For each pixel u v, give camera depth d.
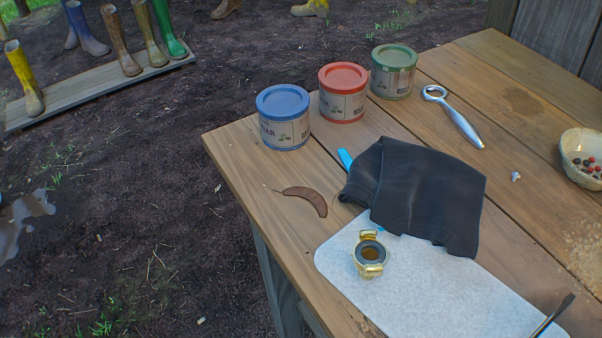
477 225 0.502
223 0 2.858
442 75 0.767
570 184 0.558
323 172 0.596
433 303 0.440
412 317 0.430
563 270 0.459
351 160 0.594
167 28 2.314
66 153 1.890
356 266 0.437
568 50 0.779
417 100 0.711
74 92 2.174
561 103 0.699
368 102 0.711
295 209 0.550
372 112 0.691
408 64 0.663
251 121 0.686
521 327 0.410
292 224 0.532
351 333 0.425
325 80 0.636
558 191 0.549
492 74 0.768
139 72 2.240
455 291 0.448
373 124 0.668
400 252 0.490
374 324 0.431
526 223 0.514
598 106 0.693
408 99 0.714
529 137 0.634
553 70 0.781
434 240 0.489
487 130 0.649
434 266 0.473
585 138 0.591
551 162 0.592
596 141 0.584
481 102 0.703
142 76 2.245
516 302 0.431
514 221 0.521
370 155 0.607
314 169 0.601
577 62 0.771
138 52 2.449
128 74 2.220
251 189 0.578
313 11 2.773
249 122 0.684
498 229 0.510
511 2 0.853
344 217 0.537
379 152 0.607
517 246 0.489
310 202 0.557
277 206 0.554
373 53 0.691
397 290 0.454
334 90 0.626
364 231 0.448
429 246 0.493
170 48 2.342
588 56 0.741
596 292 0.433
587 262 0.462
